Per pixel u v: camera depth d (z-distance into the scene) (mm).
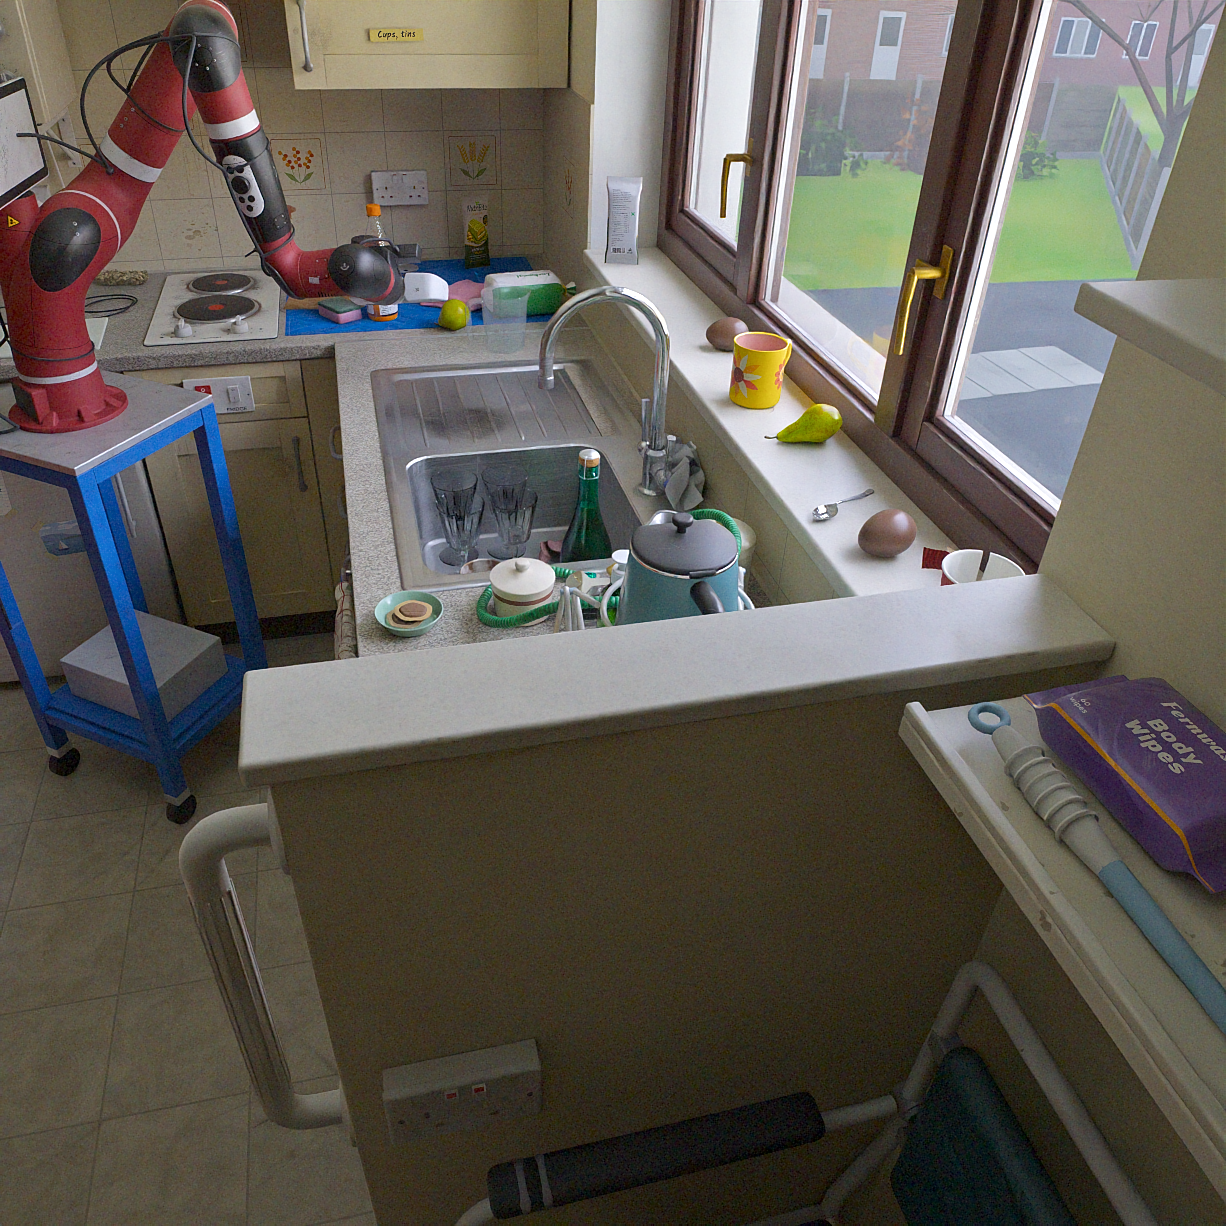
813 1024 1051
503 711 694
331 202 2618
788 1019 1032
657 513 1146
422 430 1890
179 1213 1551
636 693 715
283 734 667
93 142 1674
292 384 2285
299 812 692
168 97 1716
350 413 1936
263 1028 867
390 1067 902
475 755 702
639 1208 1216
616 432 1906
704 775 775
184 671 2163
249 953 815
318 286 1820
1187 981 550
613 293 1490
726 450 1584
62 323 1711
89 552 1789
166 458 2310
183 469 2344
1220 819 602
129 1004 1844
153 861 2120
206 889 747
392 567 1501
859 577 1216
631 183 2121
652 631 776
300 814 693
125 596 1862
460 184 2673
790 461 1463
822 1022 1054
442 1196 1072
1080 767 675
